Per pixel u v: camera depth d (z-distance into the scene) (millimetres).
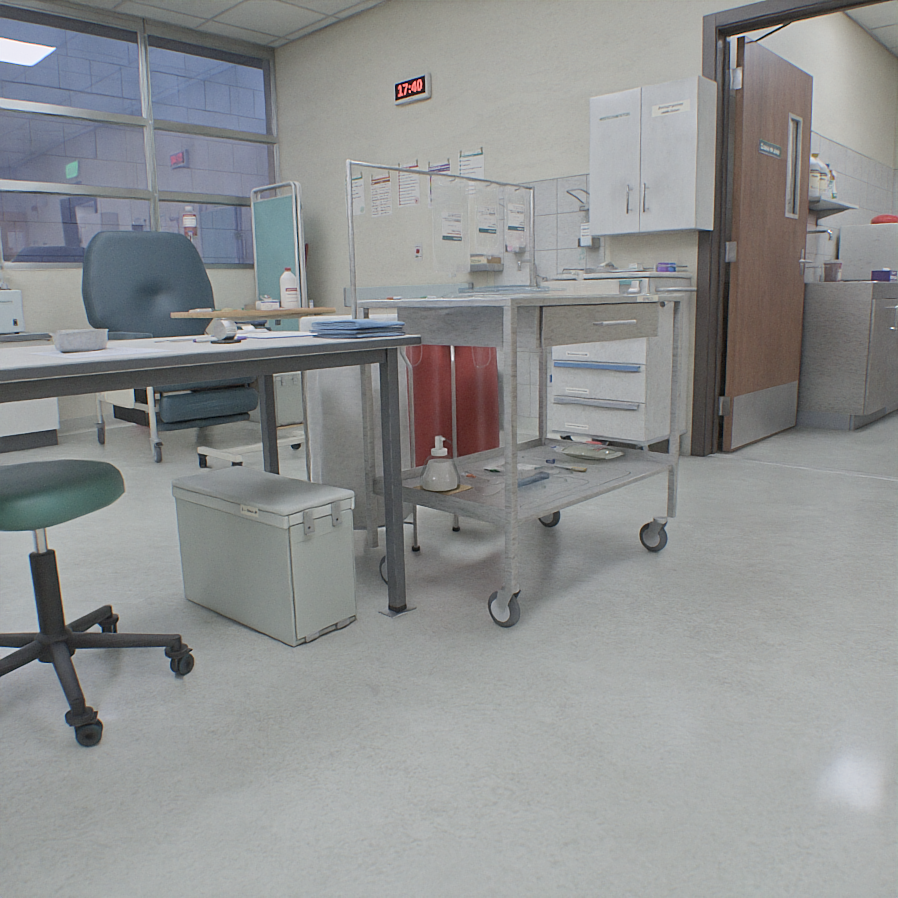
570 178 4253
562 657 1805
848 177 5598
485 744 1457
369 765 1397
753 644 1840
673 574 2319
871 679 1649
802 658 1760
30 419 4513
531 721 1533
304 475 3742
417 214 5119
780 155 4096
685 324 3843
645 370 3607
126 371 1462
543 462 2527
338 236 5718
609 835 1195
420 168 5035
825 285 4579
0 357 1519
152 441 4086
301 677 1733
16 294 4389
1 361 1400
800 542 2580
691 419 3985
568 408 3947
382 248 5407
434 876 1117
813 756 1380
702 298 3827
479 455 2565
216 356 1544
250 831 1220
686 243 3851
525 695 1635
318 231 5873
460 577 2339
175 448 4507
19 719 1559
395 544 2039
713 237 3756
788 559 2419
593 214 3970
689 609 2058
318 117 5669
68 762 1409
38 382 1346
